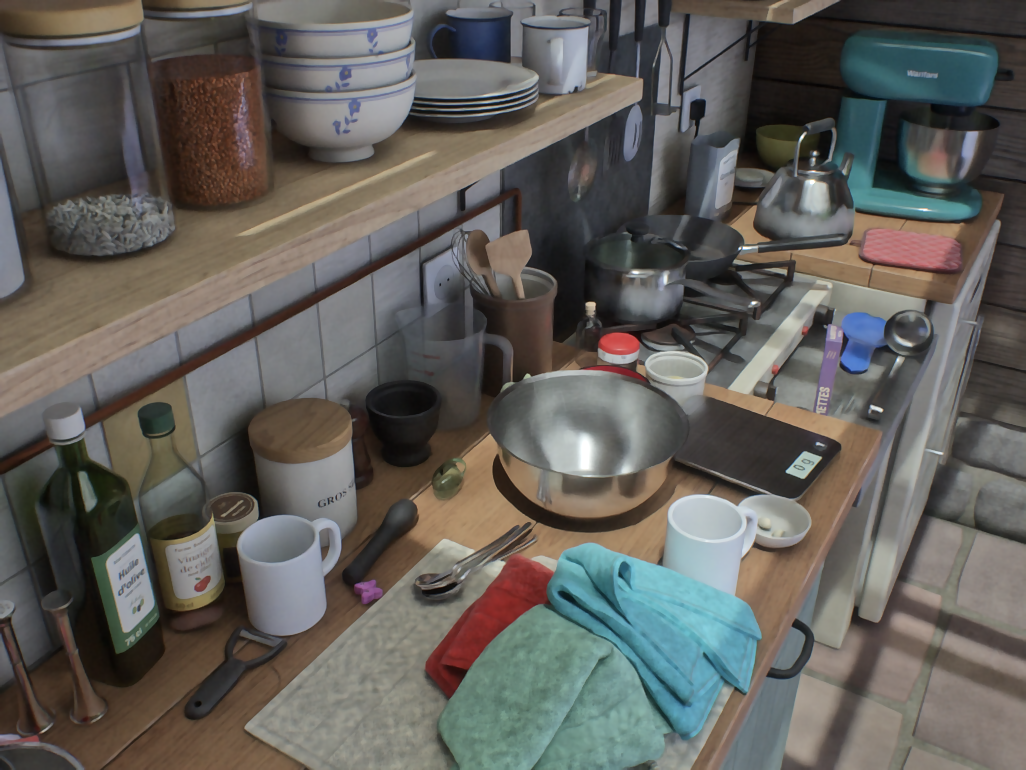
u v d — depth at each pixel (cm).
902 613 235.9
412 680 96.5
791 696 150.0
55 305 68.1
